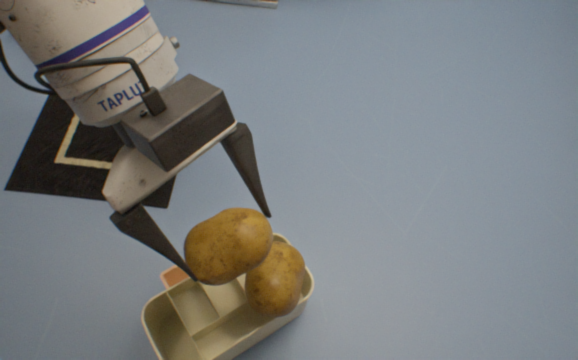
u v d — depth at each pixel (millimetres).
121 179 408
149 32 374
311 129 874
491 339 704
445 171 844
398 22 1023
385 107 907
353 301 721
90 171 806
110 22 345
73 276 718
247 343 642
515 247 779
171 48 413
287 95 910
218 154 837
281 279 572
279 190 808
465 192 825
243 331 633
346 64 956
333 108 900
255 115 883
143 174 416
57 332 678
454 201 815
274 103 899
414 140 873
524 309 729
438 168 846
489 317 720
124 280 719
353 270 745
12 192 781
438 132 885
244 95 904
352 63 958
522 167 856
